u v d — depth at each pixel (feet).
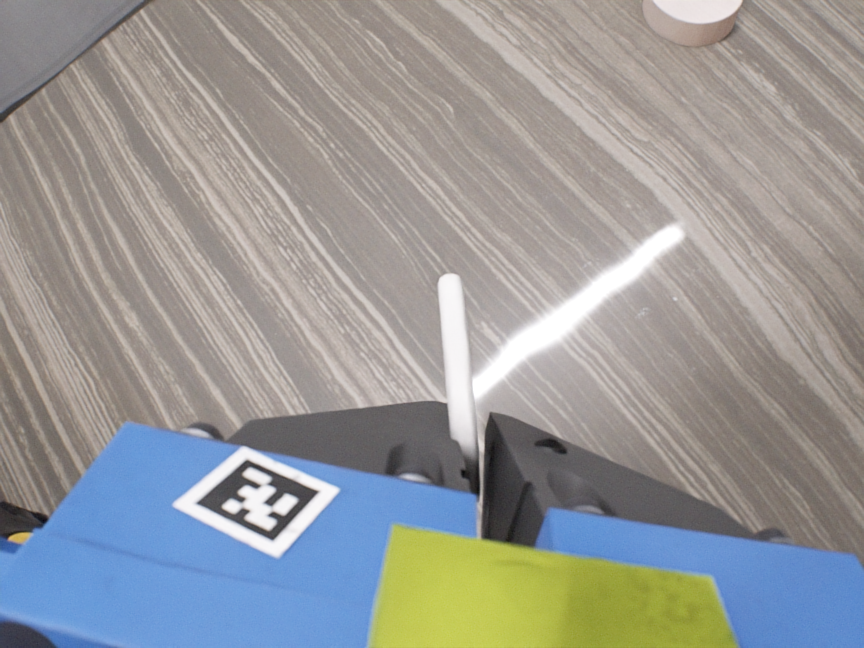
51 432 1.305
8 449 1.311
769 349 1.142
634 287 1.206
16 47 1.433
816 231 1.182
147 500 0.220
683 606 0.172
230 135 1.421
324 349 1.262
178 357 1.303
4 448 1.313
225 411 1.260
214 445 0.254
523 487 0.314
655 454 1.127
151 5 1.569
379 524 0.234
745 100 1.269
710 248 1.204
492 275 1.251
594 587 0.174
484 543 0.182
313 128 1.393
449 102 1.361
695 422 1.130
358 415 0.377
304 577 0.205
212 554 0.205
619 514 0.284
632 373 1.168
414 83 1.386
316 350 1.264
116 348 1.330
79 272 1.392
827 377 1.113
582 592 0.171
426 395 1.212
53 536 0.192
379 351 1.246
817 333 1.135
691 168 1.249
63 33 1.491
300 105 1.414
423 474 0.285
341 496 0.243
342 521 0.231
